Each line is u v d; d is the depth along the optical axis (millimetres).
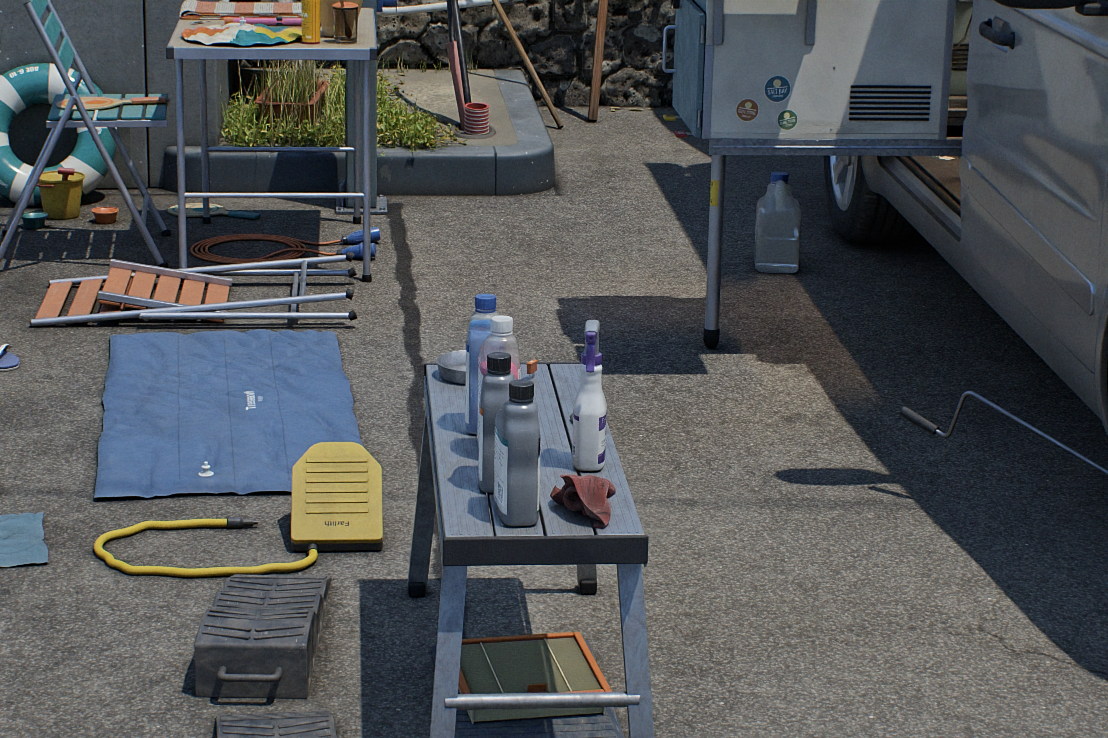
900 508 5226
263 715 4082
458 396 4330
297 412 5715
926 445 5648
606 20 9681
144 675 4298
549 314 6692
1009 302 5648
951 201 6311
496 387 3779
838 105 6048
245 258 7229
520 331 6519
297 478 4989
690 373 6173
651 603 4675
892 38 6009
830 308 6816
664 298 6883
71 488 5237
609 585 4760
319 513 4928
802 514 5177
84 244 7355
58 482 5273
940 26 6010
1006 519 5173
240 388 5919
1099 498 5315
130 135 8052
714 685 4309
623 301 6842
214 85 8043
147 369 6028
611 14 9677
